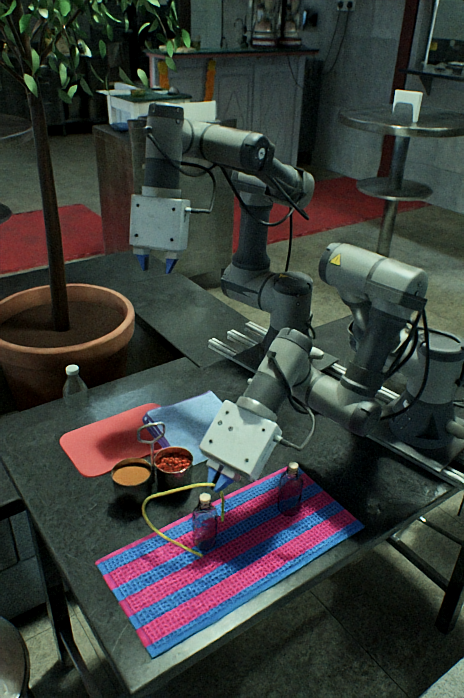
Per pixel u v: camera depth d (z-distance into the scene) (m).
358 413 0.930
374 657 1.567
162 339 2.111
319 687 1.494
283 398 0.938
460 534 1.939
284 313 1.287
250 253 1.308
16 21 1.515
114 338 1.878
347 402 0.943
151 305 2.298
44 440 1.153
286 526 0.982
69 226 4.317
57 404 1.732
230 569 0.905
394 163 3.120
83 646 1.567
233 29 6.576
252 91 5.017
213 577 0.892
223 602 0.856
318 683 1.503
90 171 5.655
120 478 1.004
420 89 4.877
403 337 1.109
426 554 1.864
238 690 1.481
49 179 1.739
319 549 0.943
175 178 1.022
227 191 3.153
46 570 1.304
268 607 0.856
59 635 1.430
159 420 1.199
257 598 0.866
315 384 0.986
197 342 2.066
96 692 1.305
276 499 1.034
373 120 2.848
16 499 1.409
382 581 1.772
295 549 0.942
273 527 0.979
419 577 1.789
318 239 4.263
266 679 1.507
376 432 1.165
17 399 1.993
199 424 1.198
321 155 6.017
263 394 0.921
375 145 5.419
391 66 5.042
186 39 1.615
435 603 1.713
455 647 1.598
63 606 1.391
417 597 1.729
